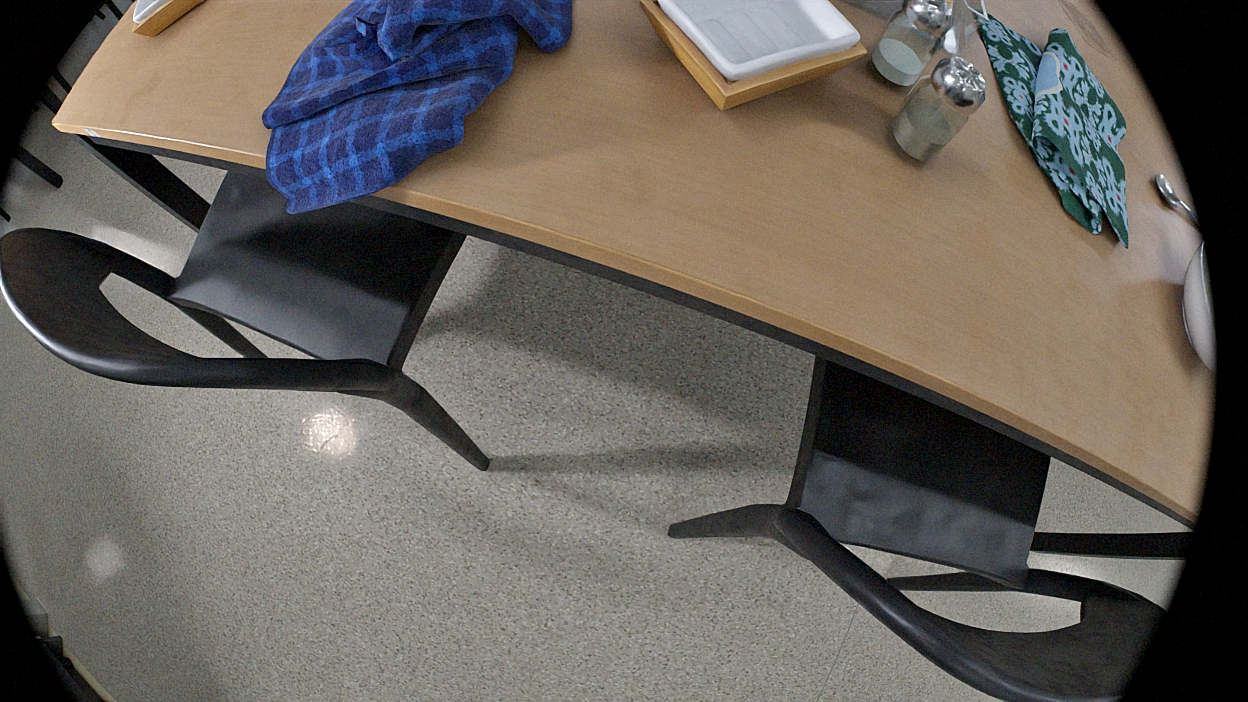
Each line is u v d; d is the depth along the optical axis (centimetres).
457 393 103.9
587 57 33.8
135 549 96.3
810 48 28.5
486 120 32.9
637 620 96.1
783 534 41.1
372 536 98.8
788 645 94.7
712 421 102.9
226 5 36.8
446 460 101.6
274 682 91.9
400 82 31.4
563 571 97.9
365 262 61.0
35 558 93.4
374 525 99.2
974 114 33.8
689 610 96.4
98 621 91.5
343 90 30.3
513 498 100.4
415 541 98.7
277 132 32.6
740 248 31.2
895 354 30.0
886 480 56.2
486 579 97.5
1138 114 36.0
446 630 95.5
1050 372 29.8
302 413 103.1
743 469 101.3
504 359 105.1
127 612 92.9
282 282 60.6
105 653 89.7
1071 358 30.0
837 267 31.0
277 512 99.3
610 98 33.1
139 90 35.2
